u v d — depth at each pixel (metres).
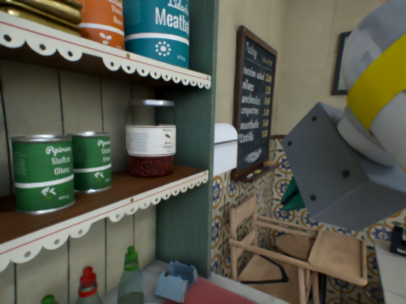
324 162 0.284
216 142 0.876
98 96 0.627
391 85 0.167
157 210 0.848
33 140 0.383
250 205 1.475
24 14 0.360
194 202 0.770
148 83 0.721
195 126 0.736
